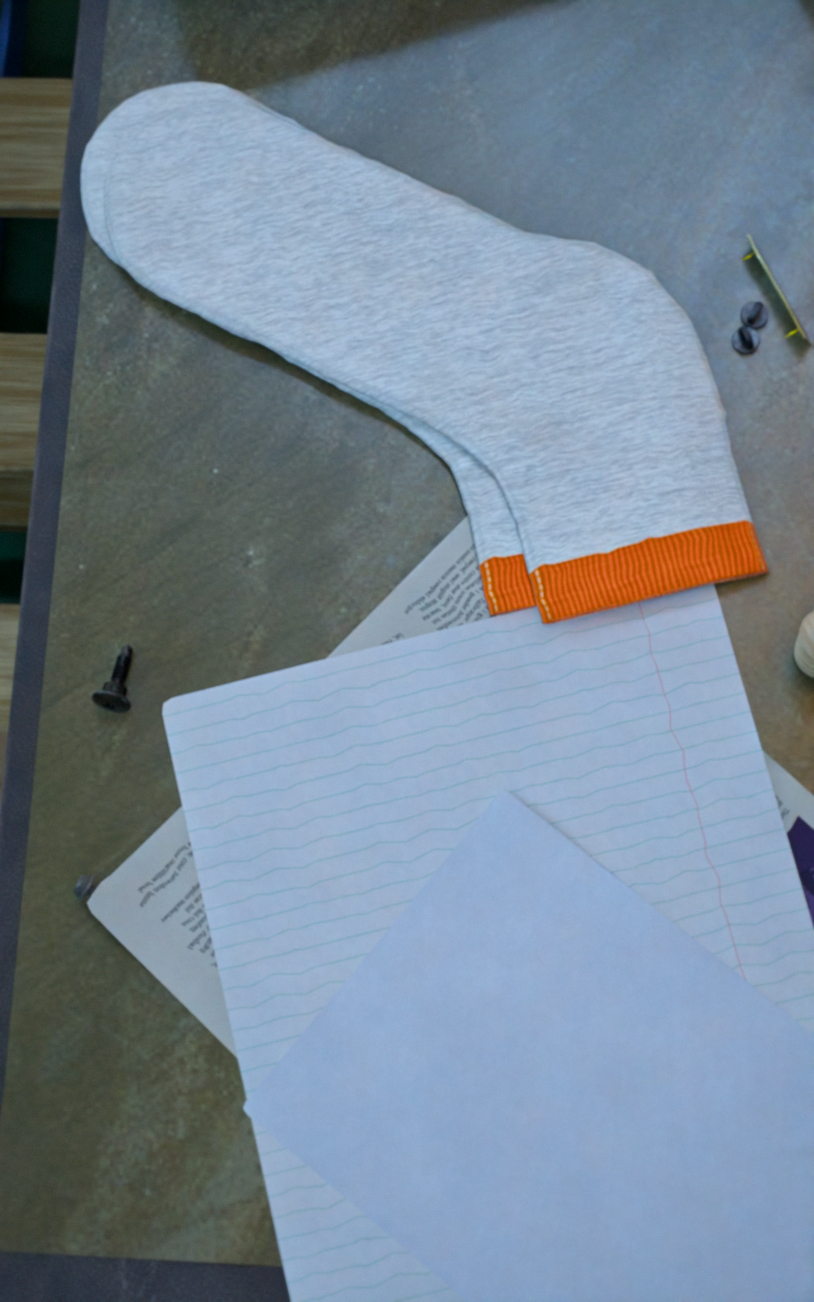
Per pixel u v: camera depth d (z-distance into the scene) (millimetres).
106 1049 929
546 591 954
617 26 1028
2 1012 936
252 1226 909
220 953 935
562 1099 912
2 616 1644
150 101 1027
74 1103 925
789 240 998
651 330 980
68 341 1007
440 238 996
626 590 952
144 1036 930
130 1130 921
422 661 960
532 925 929
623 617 960
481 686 956
